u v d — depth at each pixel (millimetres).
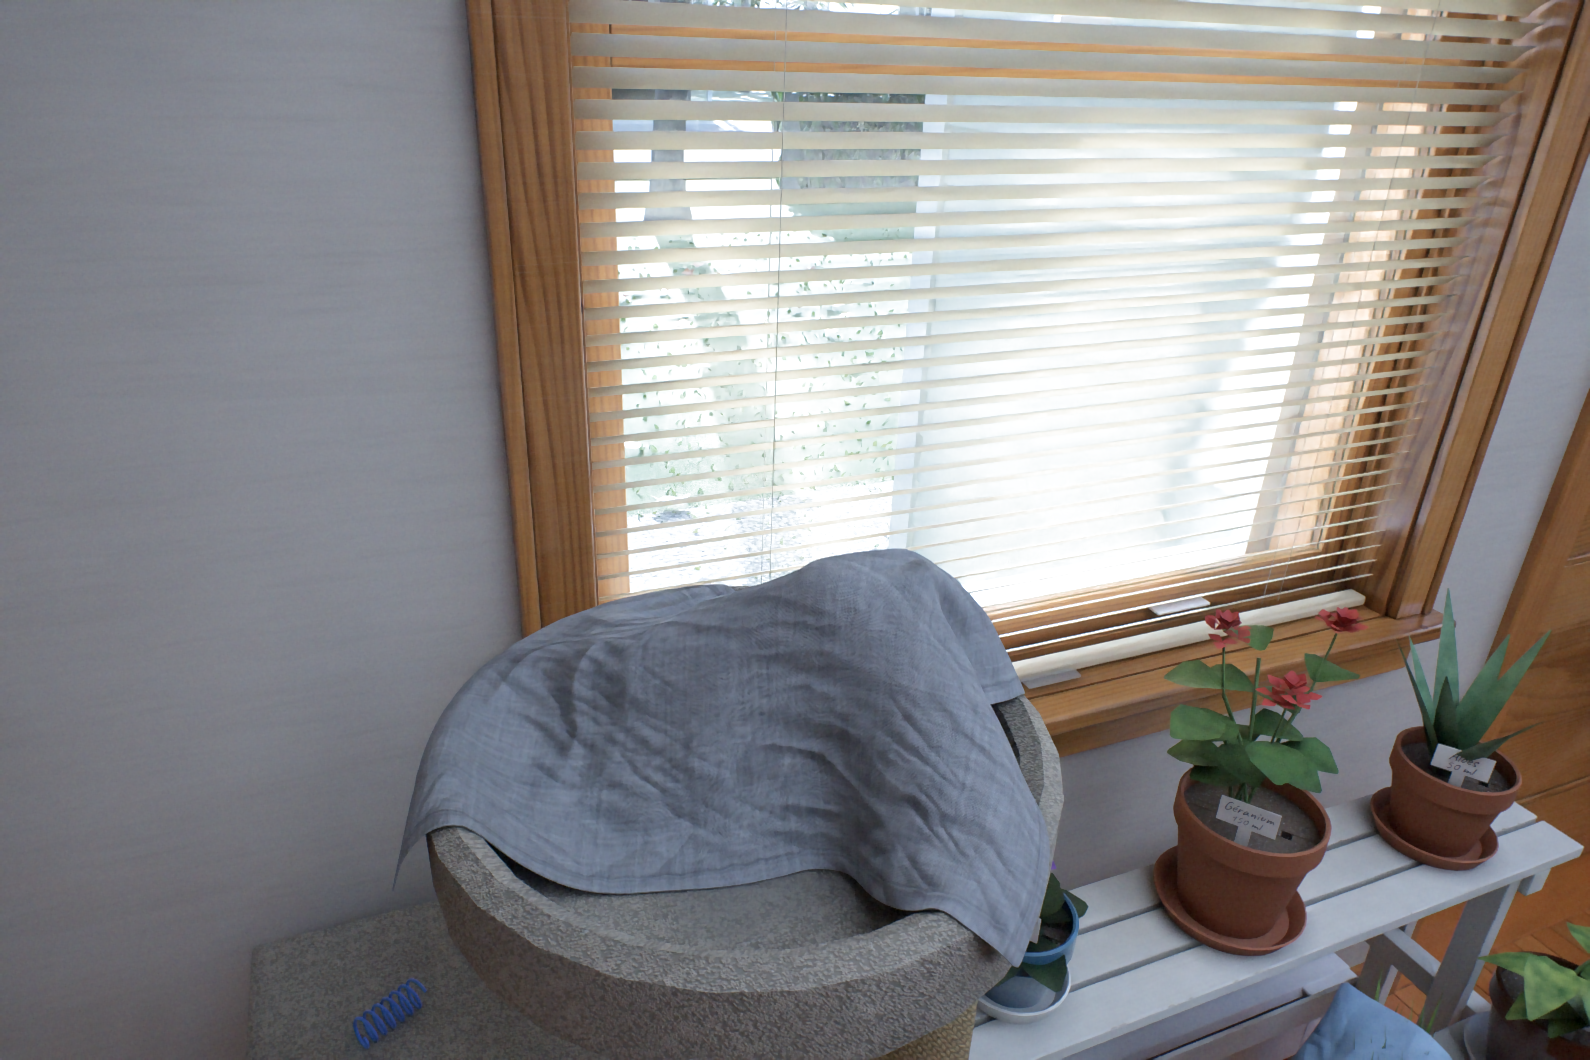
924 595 529
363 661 807
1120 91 904
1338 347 1148
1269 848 1012
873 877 501
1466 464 1229
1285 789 1080
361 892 893
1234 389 1084
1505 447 1272
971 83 842
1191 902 1065
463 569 808
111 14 588
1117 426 1067
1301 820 1050
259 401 701
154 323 658
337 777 839
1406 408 1246
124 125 611
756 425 901
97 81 597
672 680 558
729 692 545
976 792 489
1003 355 969
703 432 886
